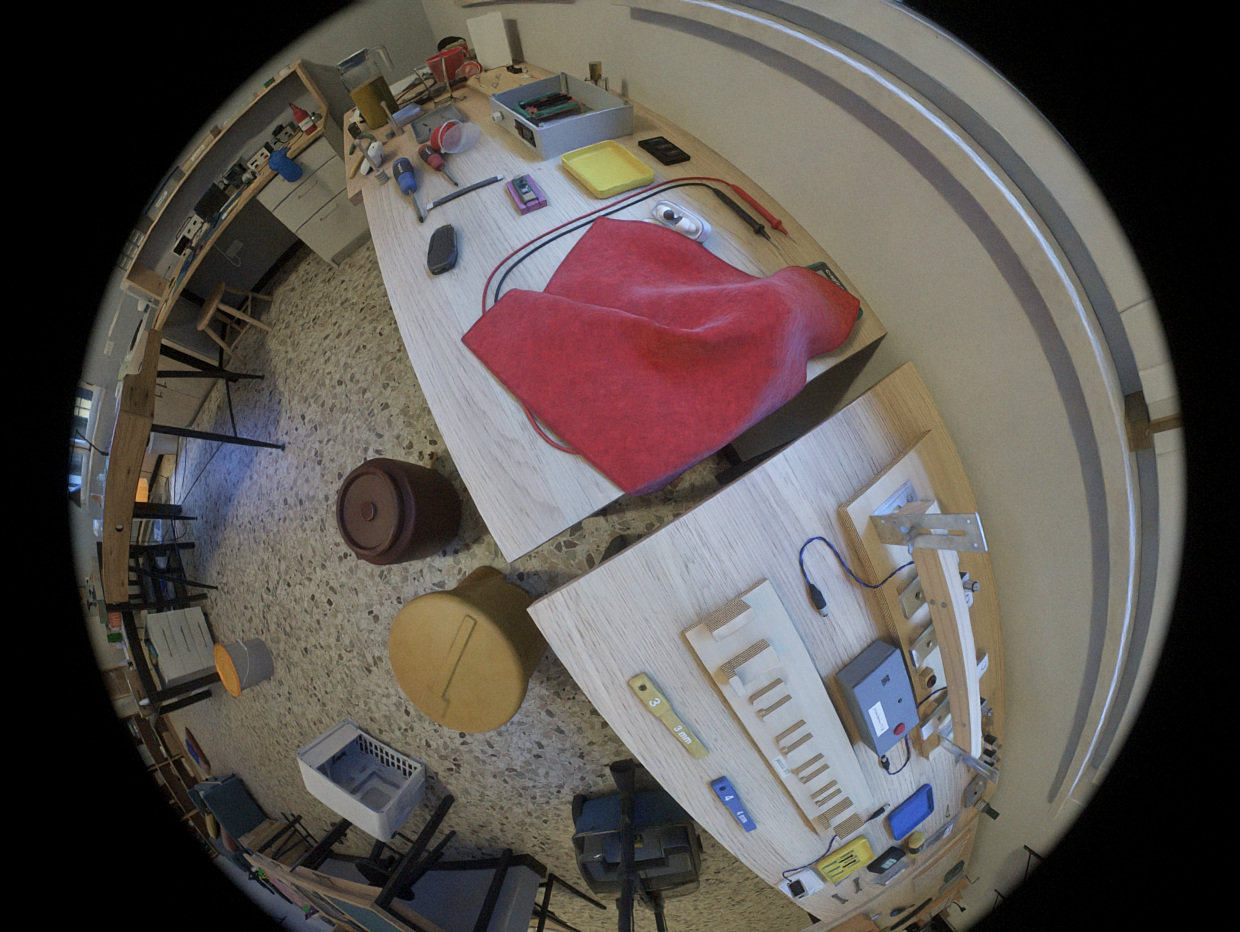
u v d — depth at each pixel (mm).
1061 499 157
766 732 253
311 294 1146
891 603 256
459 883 766
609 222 312
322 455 1084
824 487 279
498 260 315
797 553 275
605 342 297
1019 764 196
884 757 249
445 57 301
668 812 813
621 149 315
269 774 923
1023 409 180
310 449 1086
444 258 300
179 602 761
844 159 200
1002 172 77
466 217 321
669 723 258
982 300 172
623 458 296
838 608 271
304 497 1072
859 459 281
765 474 279
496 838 964
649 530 1071
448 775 993
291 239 1074
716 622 247
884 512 260
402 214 324
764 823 252
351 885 337
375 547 743
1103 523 101
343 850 889
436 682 641
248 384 1113
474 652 655
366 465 748
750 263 316
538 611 270
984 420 237
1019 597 240
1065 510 153
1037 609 207
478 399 303
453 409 303
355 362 1112
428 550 902
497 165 330
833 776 247
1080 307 67
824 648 268
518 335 299
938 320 236
